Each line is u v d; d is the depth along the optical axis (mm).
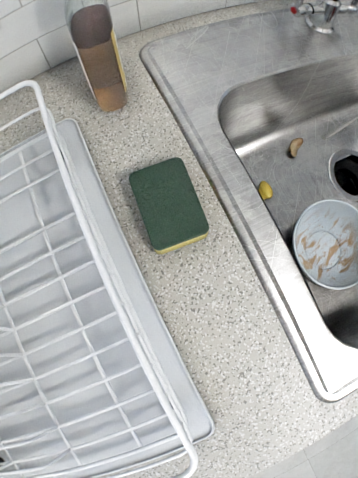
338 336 474
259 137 620
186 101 435
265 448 351
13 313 372
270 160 625
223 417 359
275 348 376
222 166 416
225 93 441
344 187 722
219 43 459
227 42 460
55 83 445
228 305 385
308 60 457
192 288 389
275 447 351
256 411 361
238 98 476
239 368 371
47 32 376
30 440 259
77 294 378
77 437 344
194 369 370
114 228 394
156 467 345
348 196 614
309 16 470
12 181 405
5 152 409
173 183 380
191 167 418
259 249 396
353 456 1151
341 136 641
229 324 381
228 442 353
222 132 426
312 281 526
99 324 372
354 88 590
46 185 404
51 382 357
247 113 528
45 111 289
